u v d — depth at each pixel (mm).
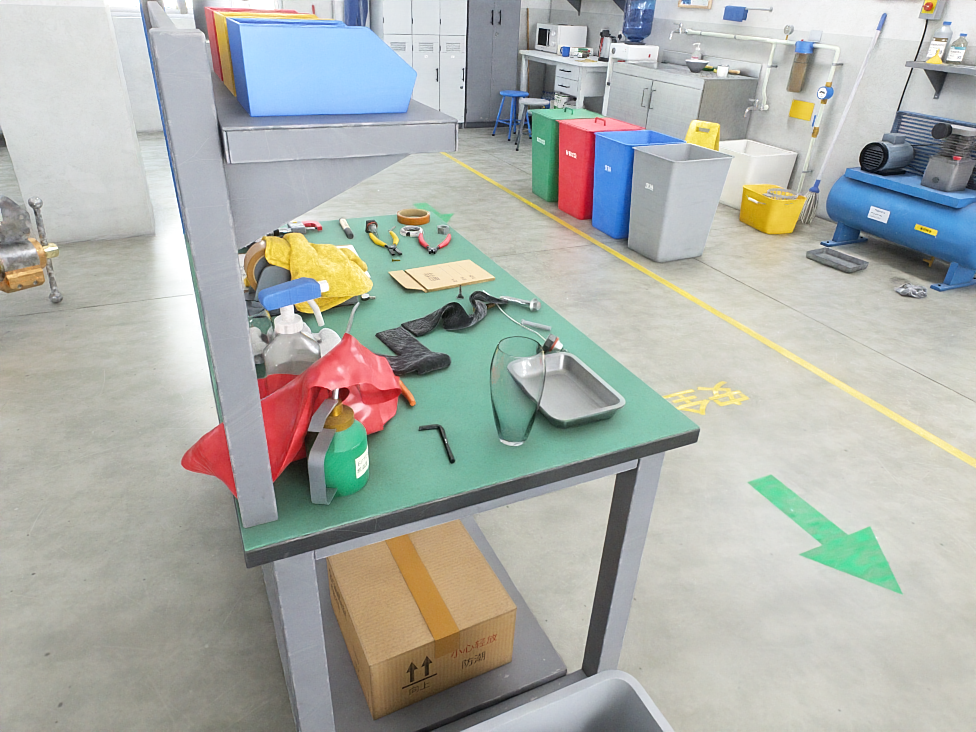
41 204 2868
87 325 2885
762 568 1814
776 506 2039
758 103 5153
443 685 1243
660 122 5405
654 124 5475
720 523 1963
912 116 4023
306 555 817
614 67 5822
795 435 2382
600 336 3006
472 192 5041
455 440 932
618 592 1164
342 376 798
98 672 1461
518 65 7696
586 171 4351
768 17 4935
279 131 566
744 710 1448
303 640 885
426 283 1405
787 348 2982
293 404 816
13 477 2006
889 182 3854
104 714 1379
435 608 1225
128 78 6168
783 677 1523
